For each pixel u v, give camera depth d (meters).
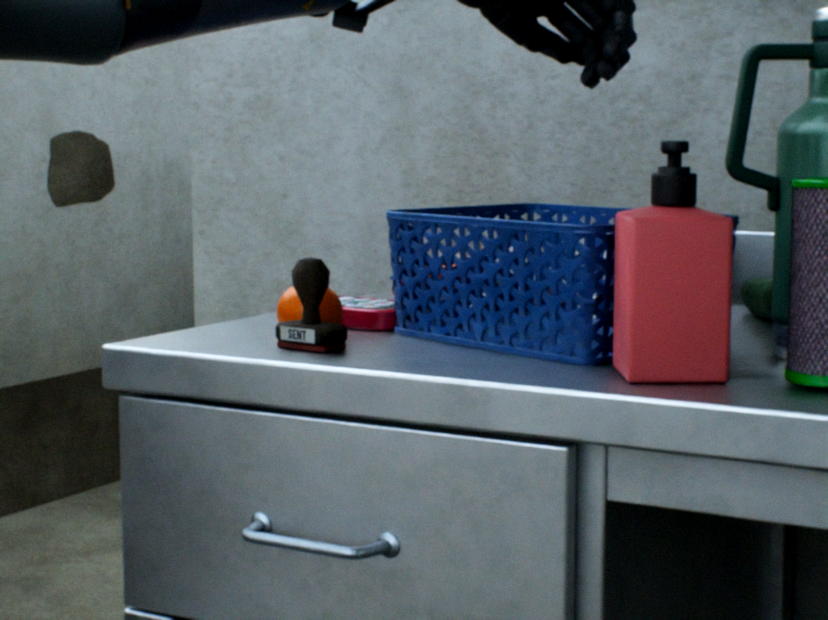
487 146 1.766
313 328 1.287
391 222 1.381
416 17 1.794
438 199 1.807
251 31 1.915
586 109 1.699
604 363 1.225
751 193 1.615
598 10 1.178
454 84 1.779
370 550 1.194
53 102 4.082
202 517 1.310
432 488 1.190
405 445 1.198
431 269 1.347
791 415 1.028
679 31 1.634
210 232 1.984
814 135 1.193
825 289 1.089
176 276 4.588
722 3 1.607
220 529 1.302
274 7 1.080
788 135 1.217
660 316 1.124
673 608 1.332
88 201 4.226
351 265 1.880
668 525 1.306
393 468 1.206
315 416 1.243
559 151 1.721
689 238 1.117
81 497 4.225
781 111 1.589
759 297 1.453
